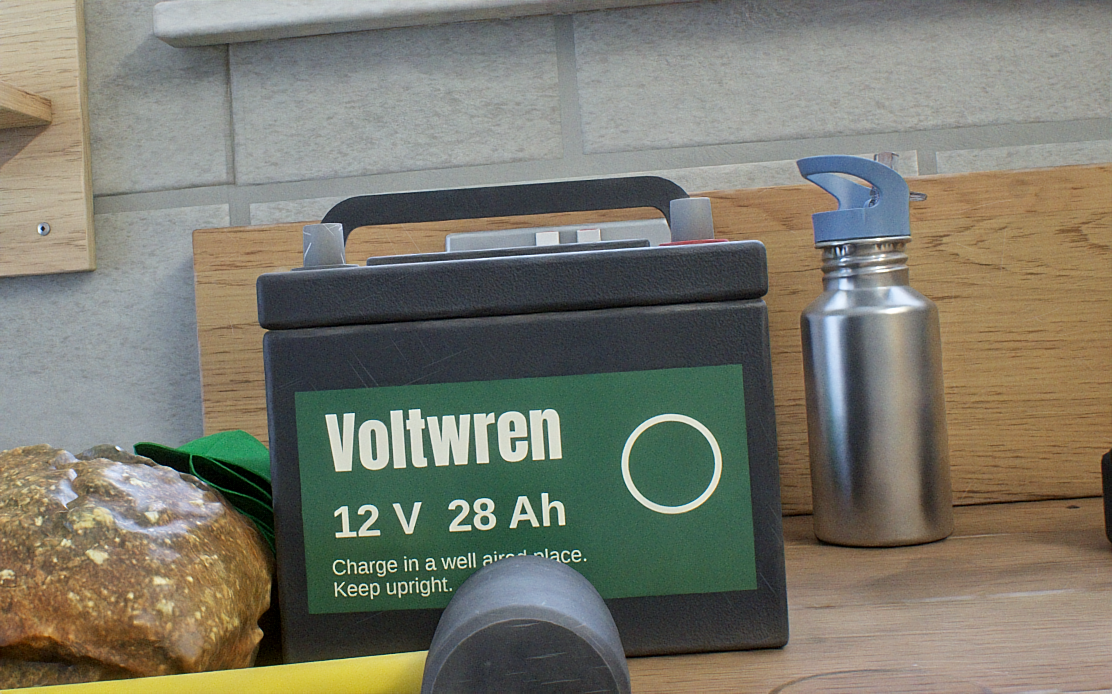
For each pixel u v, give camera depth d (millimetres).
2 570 506
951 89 923
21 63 989
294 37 983
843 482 753
